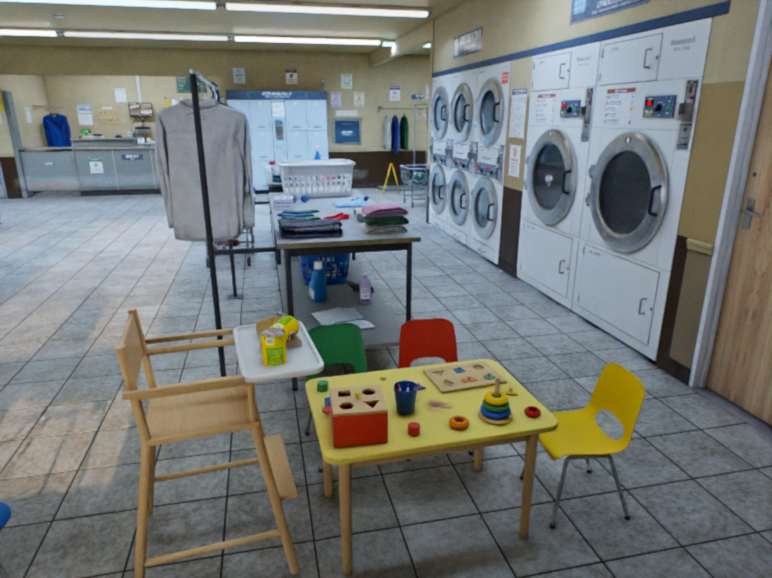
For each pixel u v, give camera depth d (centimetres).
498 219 553.1
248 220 306.9
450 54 657.8
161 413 175.1
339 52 1084.2
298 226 292.7
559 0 419.6
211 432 166.2
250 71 1060.1
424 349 264.1
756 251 273.8
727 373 296.5
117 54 1003.0
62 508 216.5
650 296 340.1
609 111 367.6
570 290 430.4
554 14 427.8
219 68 1046.7
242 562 190.2
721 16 275.7
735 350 290.4
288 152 1072.7
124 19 713.0
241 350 181.7
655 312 337.2
